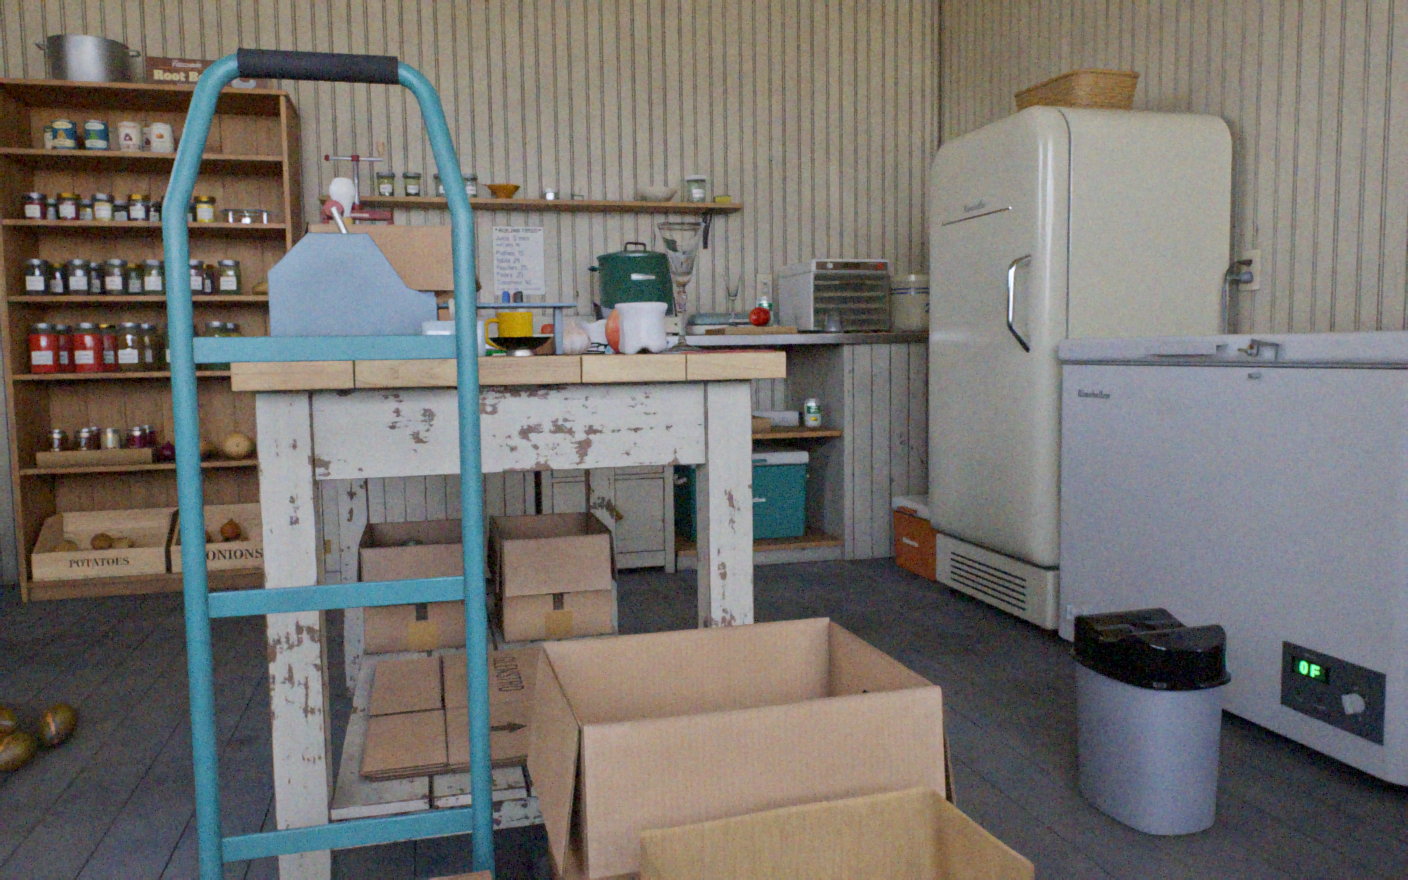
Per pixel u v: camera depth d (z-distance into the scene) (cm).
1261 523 211.6
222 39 389.9
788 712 109.1
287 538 135.9
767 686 142.0
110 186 382.4
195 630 110.3
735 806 107.4
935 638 294.3
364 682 194.6
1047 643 287.7
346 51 401.0
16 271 356.8
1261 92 287.9
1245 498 215.6
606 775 103.9
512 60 416.8
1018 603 303.4
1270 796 188.7
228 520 399.3
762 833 97.9
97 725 235.3
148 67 362.8
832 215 455.7
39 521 369.4
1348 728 192.8
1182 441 233.0
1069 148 279.9
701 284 443.3
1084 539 269.2
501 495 369.1
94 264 372.4
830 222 455.7
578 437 145.3
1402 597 181.9
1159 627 184.9
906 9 457.0
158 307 389.5
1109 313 285.6
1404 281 248.0
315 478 137.0
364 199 390.5
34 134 375.0
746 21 439.4
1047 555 286.9
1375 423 185.4
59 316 381.5
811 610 328.2
